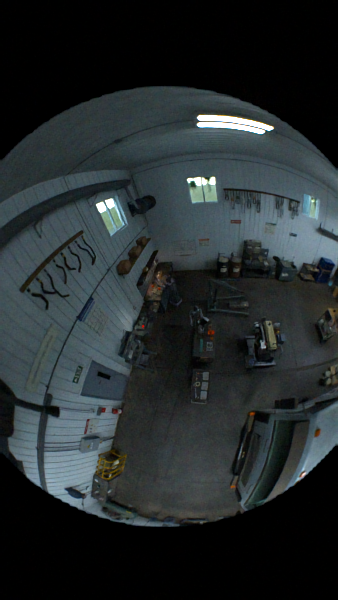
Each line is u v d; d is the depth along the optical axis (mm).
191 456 2090
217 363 3827
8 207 520
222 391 3226
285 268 4450
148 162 2861
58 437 1134
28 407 617
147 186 3829
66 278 1921
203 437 2450
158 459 2158
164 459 2141
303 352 2878
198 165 2831
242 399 2873
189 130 837
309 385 2077
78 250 2212
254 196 3091
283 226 3546
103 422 2524
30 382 1101
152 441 2621
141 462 2105
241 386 3135
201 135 1022
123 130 603
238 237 4809
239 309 4842
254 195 3059
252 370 3320
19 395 822
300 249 3886
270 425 1171
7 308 929
